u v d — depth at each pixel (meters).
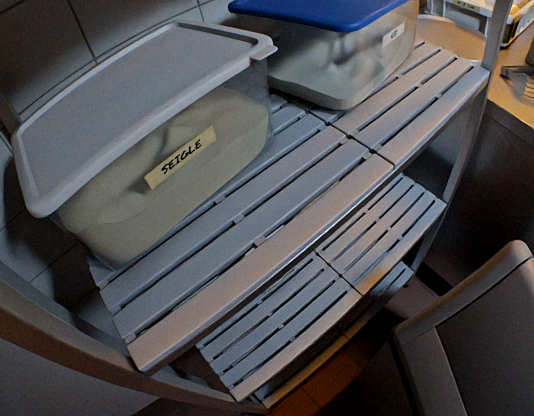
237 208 0.353
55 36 0.371
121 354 0.261
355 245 0.741
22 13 0.314
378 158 0.361
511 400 0.305
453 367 0.401
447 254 0.967
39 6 0.324
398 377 0.538
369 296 1.054
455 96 0.409
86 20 0.389
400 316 1.135
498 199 0.663
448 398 0.388
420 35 0.694
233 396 0.584
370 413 0.900
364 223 0.771
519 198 0.596
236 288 0.297
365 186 0.341
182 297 0.304
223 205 0.359
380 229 0.753
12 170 0.440
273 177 0.370
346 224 0.779
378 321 1.145
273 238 0.323
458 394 0.376
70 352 0.185
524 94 0.524
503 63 0.620
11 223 0.486
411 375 0.464
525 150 0.519
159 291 0.308
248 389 0.588
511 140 0.542
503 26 0.370
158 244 0.351
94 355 0.208
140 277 0.321
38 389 0.484
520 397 0.297
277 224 0.336
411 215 0.758
